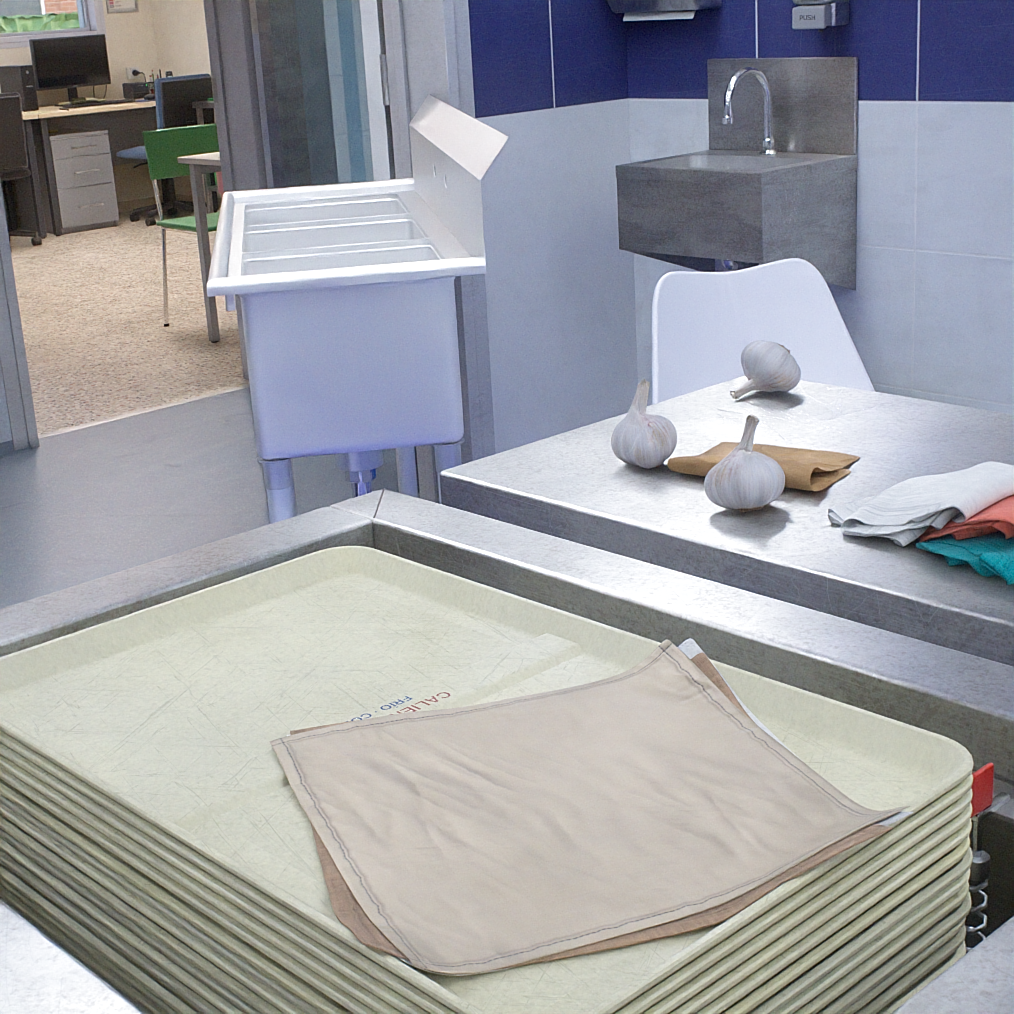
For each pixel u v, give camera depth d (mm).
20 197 10239
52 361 6342
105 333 6831
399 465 3975
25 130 9653
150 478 4679
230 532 4157
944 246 3639
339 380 2752
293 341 2722
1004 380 3610
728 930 675
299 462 4749
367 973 680
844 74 3704
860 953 757
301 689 974
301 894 751
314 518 1297
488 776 845
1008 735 892
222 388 5723
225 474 4673
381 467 4648
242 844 798
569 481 1351
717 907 713
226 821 822
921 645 985
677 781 828
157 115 9855
